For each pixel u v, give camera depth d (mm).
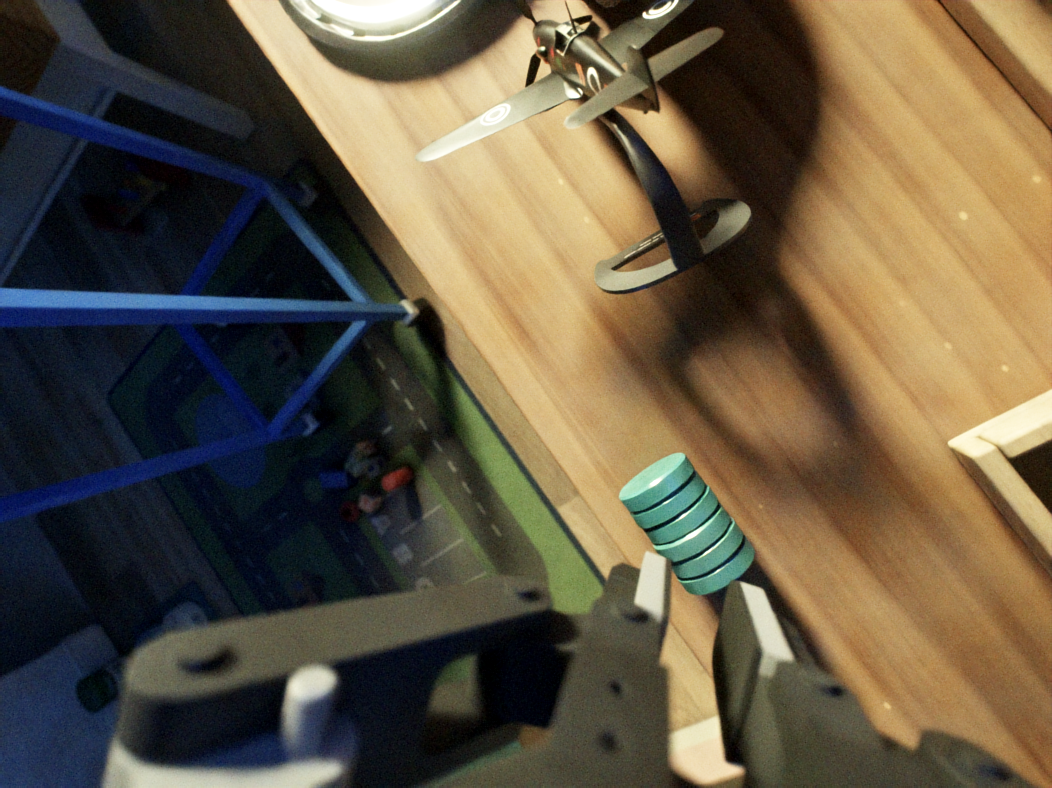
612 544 1047
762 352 200
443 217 237
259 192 974
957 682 194
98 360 1505
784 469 203
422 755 70
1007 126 165
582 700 53
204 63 1217
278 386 1280
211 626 59
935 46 169
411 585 1231
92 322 498
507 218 227
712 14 189
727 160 194
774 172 189
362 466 1130
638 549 229
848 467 195
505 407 1083
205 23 1199
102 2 1296
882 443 190
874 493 194
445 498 1162
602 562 1060
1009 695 189
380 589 1265
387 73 236
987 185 169
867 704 206
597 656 62
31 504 671
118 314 512
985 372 177
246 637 58
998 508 179
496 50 217
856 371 190
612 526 231
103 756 1527
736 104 190
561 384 229
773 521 208
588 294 219
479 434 1108
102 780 1496
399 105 236
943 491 186
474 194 230
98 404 1535
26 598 1830
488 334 238
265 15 253
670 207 158
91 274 1461
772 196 191
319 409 1247
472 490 1135
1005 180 168
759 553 211
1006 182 168
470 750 76
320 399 1241
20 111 618
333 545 1296
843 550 200
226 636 58
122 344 1460
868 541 197
